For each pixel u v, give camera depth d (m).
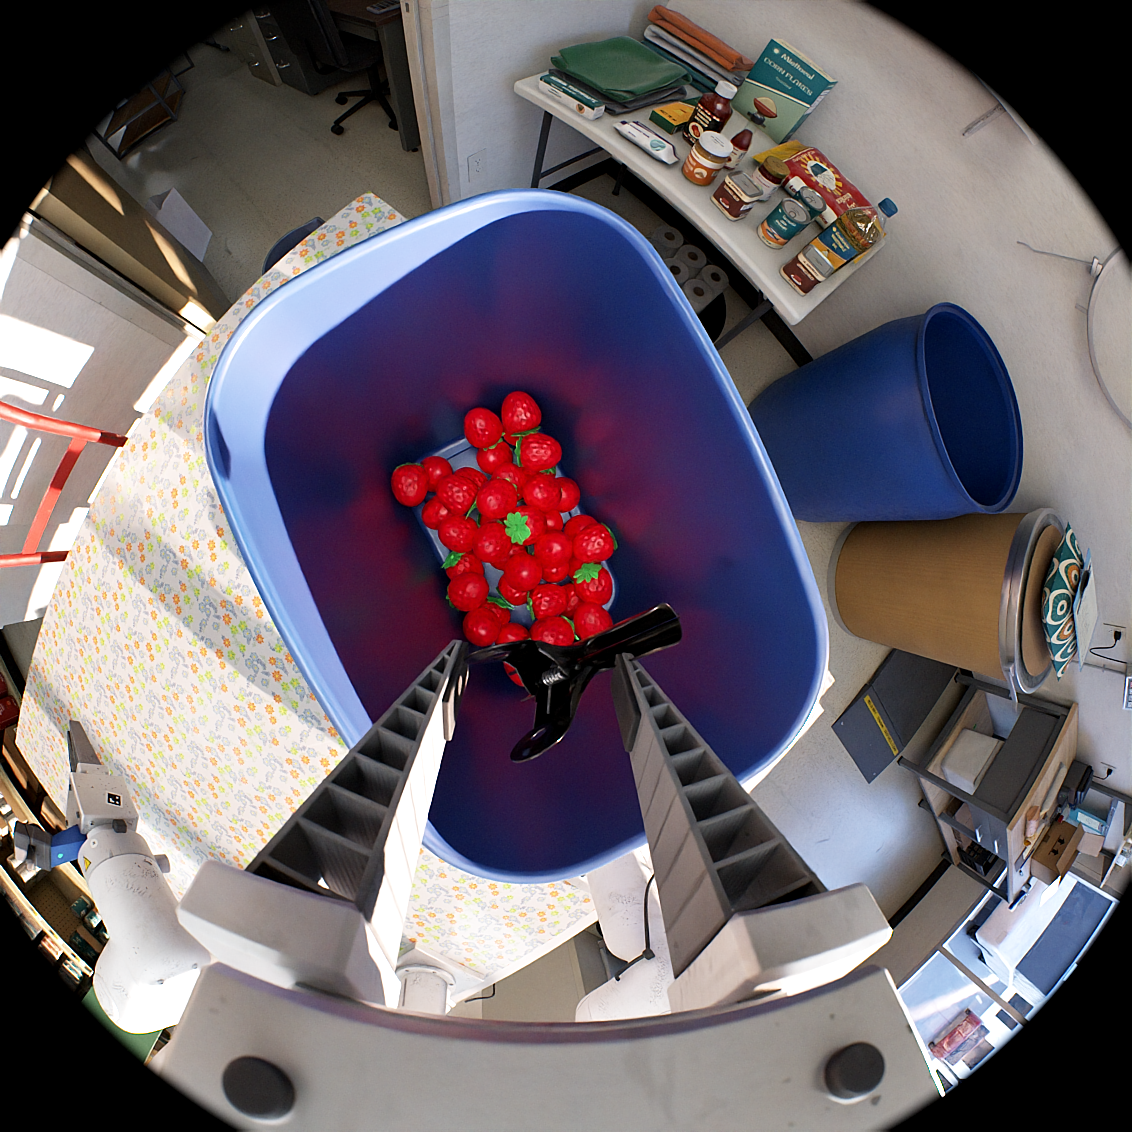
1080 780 0.959
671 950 0.060
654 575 0.436
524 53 0.551
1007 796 1.132
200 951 0.155
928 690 1.756
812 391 1.039
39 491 0.504
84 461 0.610
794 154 0.648
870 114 0.484
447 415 0.445
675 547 0.351
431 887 0.586
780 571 0.226
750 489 0.217
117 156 0.799
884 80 0.363
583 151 1.127
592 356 0.307
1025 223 0.384
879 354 0.780
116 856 0.162
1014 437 0.745
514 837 0.232
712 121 0.575
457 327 0.284
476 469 0.542
